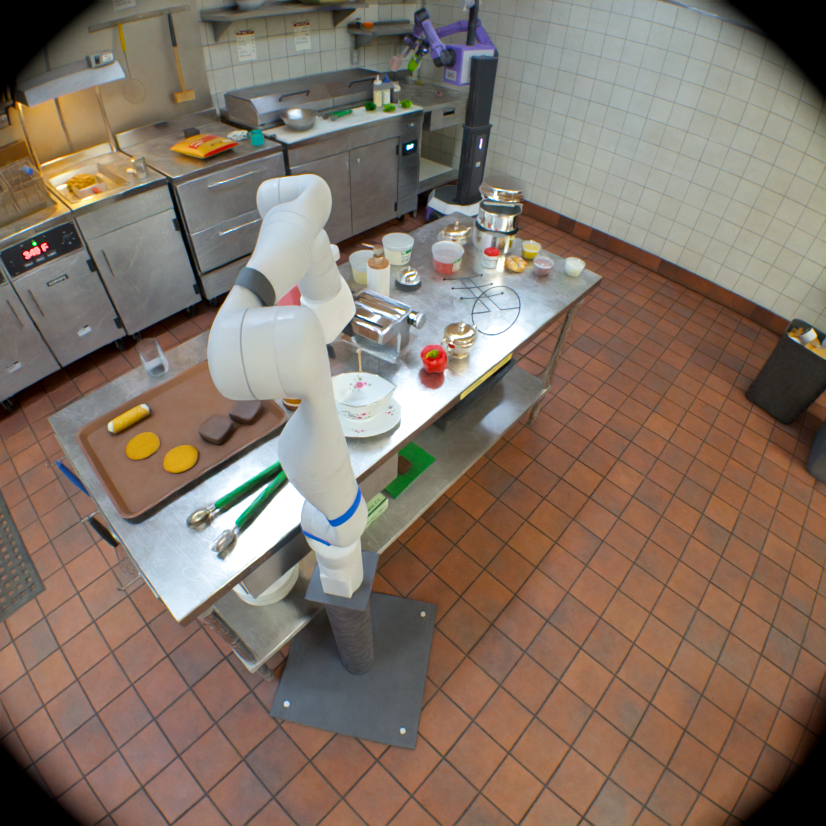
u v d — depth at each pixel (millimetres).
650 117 2959
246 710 1491
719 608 1794
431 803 1339
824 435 2301
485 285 1597
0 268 1837
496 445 2319
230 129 2750
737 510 2123
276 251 514
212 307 2969
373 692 1546
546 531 2012
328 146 2801
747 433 2461
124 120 2518
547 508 2089
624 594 1835
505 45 3334
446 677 1603
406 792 1358
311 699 1519
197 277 2718
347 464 623
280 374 417
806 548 1984
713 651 1676
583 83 3128
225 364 410
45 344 2190
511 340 1458
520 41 3240
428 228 1934
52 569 1758
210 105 2859
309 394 445
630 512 2093
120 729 1405
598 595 1826
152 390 1213
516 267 1719
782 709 1512
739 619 1761
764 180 2681
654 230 3395
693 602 1811
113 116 2457
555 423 2438
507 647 1681
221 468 1084
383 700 1531
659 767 1408
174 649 1607
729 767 1389
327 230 3189
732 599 1820
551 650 1678
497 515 2053
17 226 1850
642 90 2889
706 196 2999
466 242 1868
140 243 2304
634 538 2005
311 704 1508
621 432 2418
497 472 2209
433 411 1239
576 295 1651
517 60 3346
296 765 1391
